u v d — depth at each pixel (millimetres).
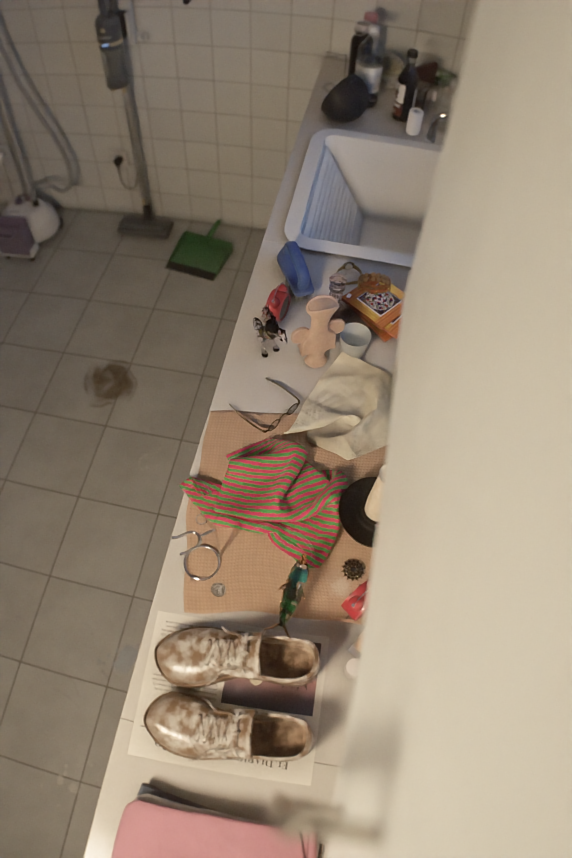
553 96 161
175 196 2711
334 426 1171
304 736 860
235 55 2055
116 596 1890
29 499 2059
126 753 863
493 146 245
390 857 189
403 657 258
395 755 226
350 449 1128
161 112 2327
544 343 149
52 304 2536
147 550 1974
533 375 154
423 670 215
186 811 766
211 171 2552
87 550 1968
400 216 1874
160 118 2354
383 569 385
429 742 182
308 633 968
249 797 834
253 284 1367
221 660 870
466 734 148
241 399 1203
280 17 1894
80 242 2743
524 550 138
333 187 1702
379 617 358
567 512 117
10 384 2314
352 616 943
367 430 1147
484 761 130
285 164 2450
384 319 1266
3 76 2257
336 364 1249
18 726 1664
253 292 1354
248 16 1910
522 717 115
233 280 2611
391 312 1277
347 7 1817
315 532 1049
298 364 1250
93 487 2089
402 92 1667
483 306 228
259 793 837
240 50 2033
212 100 2242
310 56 2007
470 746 142
